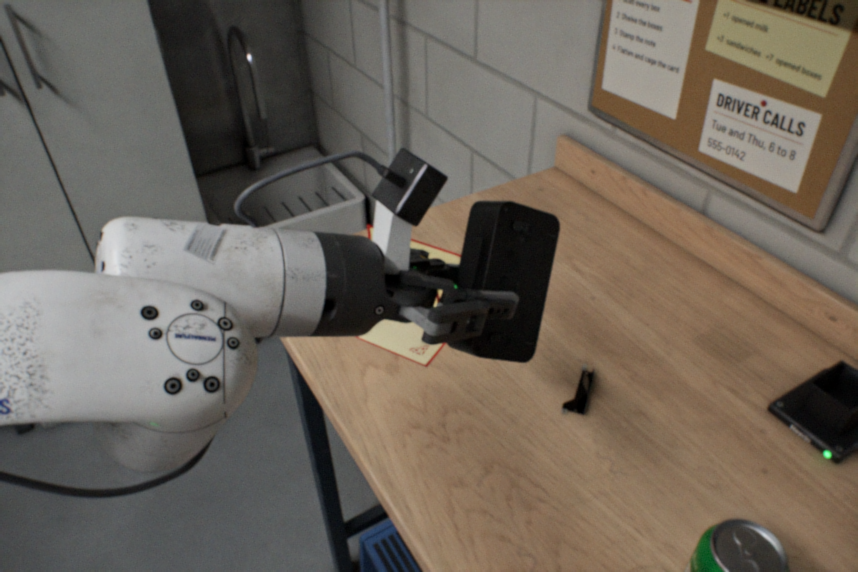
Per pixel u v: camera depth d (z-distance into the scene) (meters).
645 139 0.968
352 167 2.138
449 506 0.643
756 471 0.669
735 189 0.881
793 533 0.614
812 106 0.731
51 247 1.565
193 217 1.720
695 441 0.700
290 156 2.284
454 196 1.592
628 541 0.611
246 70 2.078
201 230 0.399
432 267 0.531
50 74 1.367
